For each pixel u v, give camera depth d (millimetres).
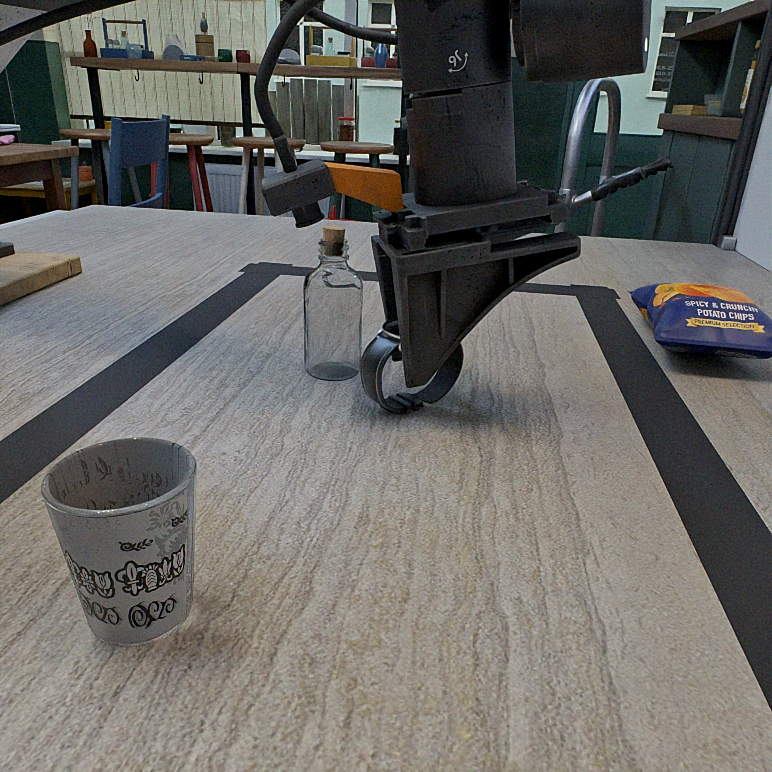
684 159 1608
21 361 453
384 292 402
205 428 373
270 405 404
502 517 305
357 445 362
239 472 332
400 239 350
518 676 220
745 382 469
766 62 836
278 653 226
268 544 280
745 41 1319
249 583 257
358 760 190
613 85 1545
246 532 287
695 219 1497
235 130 3540
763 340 465
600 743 198
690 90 1762
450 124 324
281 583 258
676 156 1682
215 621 238
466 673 221
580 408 418
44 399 400
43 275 612
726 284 732
